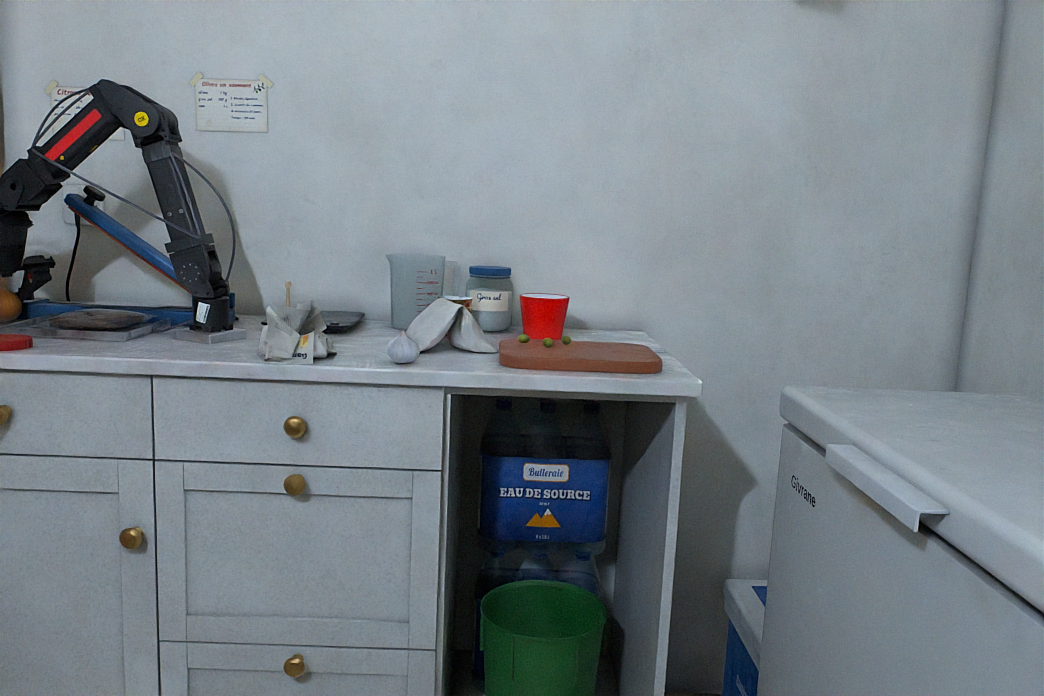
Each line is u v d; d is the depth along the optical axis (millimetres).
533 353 1377
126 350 1351
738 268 1832
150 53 1741
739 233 1820
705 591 1951
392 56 1750
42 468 1327
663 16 1745
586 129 1779
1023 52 1682
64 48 1737
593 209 1806
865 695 1027
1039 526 758
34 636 1380
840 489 1126
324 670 1389
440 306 1491
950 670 841
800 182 1804
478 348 1470
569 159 1789
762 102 1776
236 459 1329
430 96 1764
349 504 1352
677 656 1976
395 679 1402
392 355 1328
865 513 1047
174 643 1377
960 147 1798
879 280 1841
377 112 1767
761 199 1809
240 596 1374
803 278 1837
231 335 1484
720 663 1980
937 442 1040
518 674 1508
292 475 1308
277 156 1778
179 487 1335
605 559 1919
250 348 1419
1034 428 1138
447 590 1488
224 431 1322
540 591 1711
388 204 1798
